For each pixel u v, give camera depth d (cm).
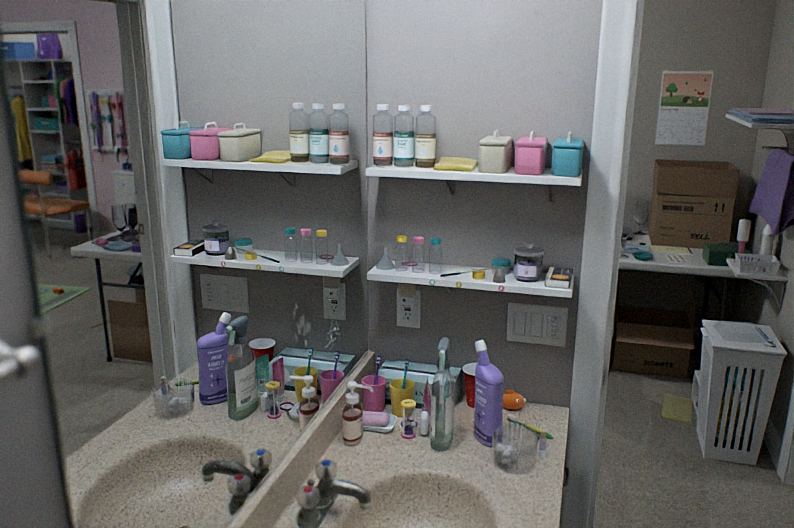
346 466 165.7
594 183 174.6
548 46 170.3
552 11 167.9
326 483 146.3
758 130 404.3
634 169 430.4
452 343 198.8
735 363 302.9
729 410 323.5
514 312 190.5
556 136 175.5
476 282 177.3
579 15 166.5
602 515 280.2
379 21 179.9
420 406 192.4
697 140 415.8
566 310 186.4
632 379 400.6
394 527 161.5
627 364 410.1
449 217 189.0
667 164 418.3
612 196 174.7
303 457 156.5
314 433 162.1
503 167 168.1
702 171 384.8
